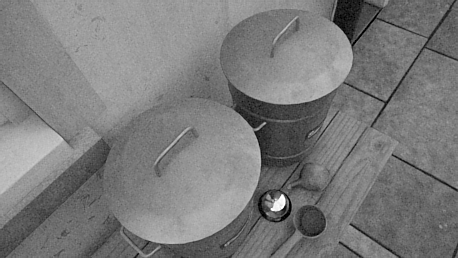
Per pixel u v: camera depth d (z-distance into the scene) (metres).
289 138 0.687
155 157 0.494
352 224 1.492
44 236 0.673
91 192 0.723
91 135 0.587
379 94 1.868
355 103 1.851
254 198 0.793
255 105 0.604
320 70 0.566
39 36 0.446
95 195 0.740
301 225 0.736
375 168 0.805
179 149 0.494
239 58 0.601
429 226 1.449
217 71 0.893
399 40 2.086
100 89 0.588
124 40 0.574
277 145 0.719
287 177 0.815
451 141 1.664
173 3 0.624
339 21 1.325
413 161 1.624
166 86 0.742
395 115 1.781
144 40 0.613
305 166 0.762
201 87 0.869
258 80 0.570
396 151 1.663
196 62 0.789
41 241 0.673
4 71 0.433
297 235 0.694
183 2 0.645
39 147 0.526
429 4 2.242
